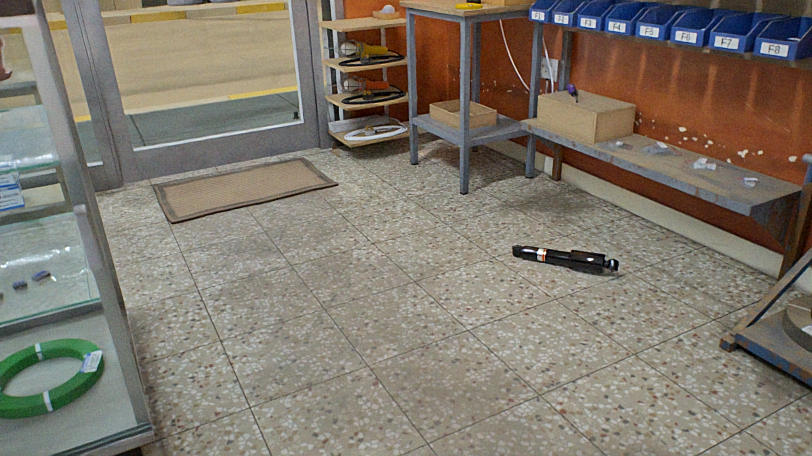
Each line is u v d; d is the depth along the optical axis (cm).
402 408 139.6
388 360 155.4
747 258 191.7
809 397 138.5
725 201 167.0
